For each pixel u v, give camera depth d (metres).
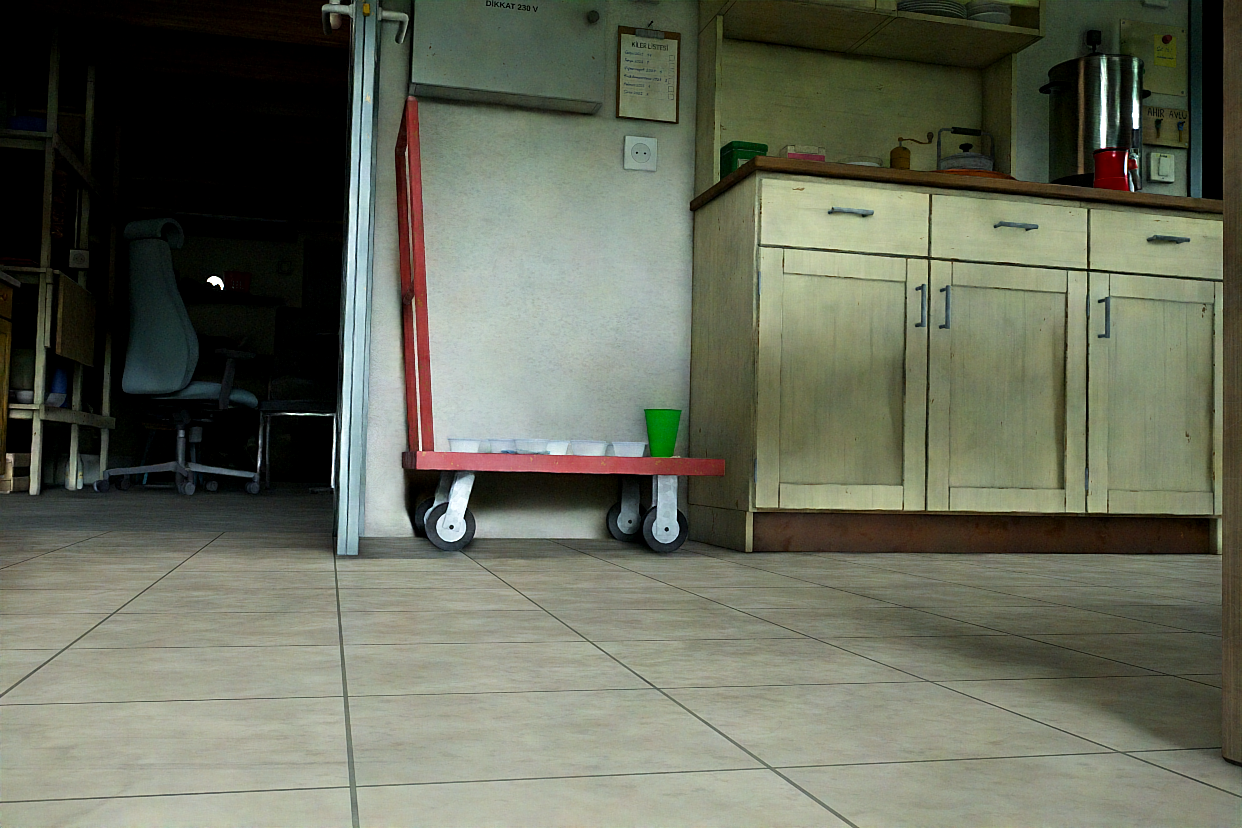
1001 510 2.598
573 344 2.832
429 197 2.756
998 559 2.465
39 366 4.684
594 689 0.933
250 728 0.771
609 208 2.867
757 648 1.167
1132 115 2.915
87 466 6.220
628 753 0.729
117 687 0.894
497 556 2.221
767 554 2.445
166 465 5.365
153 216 8.240
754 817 0.602
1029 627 1.378
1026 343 2.637
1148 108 3.260
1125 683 1.020
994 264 2.636
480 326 2.776
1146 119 3.257
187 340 5.223
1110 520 2.736
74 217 5.668
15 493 4.809
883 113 3.053
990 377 2.611
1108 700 0.940
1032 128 3.180
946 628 1.351
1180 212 2.768
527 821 0.586
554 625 1.296
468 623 1.295
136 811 0.586
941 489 2.562
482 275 2.781
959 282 2.591
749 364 2.493
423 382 2.270
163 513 3.503
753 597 1.626
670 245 2.904
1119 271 2.699
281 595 1.512
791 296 2.495
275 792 0.625
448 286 2.760
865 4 2.745
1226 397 0.750
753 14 2.791
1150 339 2.721
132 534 2.570
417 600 1.495
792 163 2.486
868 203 2.541
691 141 2.928
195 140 6.902
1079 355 2.663
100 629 1.184
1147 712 0.896
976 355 2.603
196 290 7.829
